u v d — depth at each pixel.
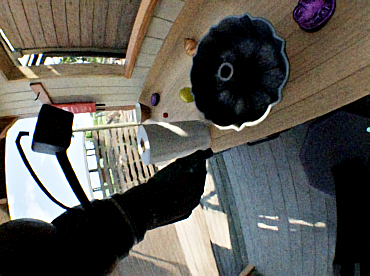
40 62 0.850
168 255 2.523
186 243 2.528
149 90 0.901
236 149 1.328
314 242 0.574
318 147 0.521
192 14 0.423
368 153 0.279
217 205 1.626
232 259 1.362
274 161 0.974
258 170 1.113
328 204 0.553
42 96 0.543
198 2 0.373
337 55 0.125
